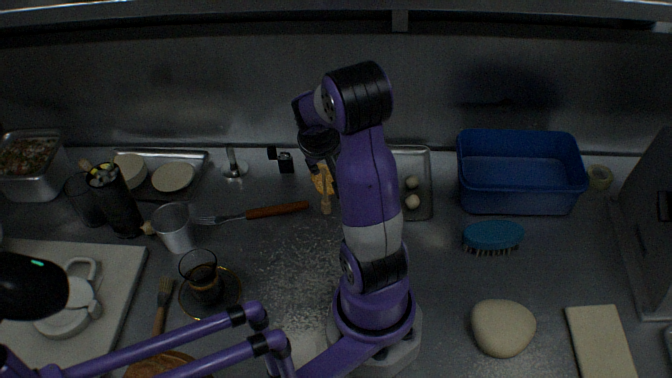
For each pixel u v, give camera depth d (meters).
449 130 1.096
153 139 1.183
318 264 0.946
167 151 1.154
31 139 1.097
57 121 1.165
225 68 1.030
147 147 1.188
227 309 0.556
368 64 0.533
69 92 1.100
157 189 1.081
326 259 0.953
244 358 0.525
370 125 0.547
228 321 0.551
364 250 0.630
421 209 1.015
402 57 0.981
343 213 0.621
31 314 0.386
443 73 0.998
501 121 1.067
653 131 1.043
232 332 0.862
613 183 1.038
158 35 0.998
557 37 0.923
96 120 1.154
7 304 0.370
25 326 0.856
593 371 0.761
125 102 1.110
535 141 1.036
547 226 0.974
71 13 0.719
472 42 0.943
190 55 1.013
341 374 0.719
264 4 0.694
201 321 0.544
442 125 1.089
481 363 0.801
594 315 0.826
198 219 1.020
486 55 0.960
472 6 0.671
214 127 1.144
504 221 0.930
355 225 0.611
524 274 0.906
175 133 1.165
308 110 0.676
